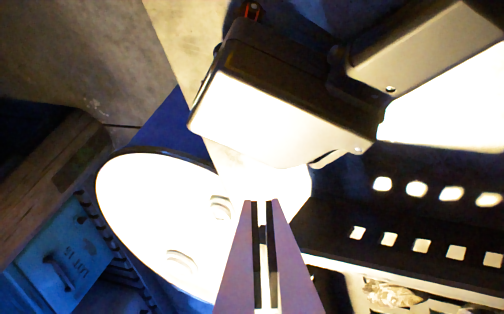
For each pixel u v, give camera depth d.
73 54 1.992
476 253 0.434
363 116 0.381
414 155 0.436
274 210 0.174
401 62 0.349
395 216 0.481
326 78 0.385
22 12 1.965
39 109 2.326
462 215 0.455
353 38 0.392
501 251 0.431
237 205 0.583
